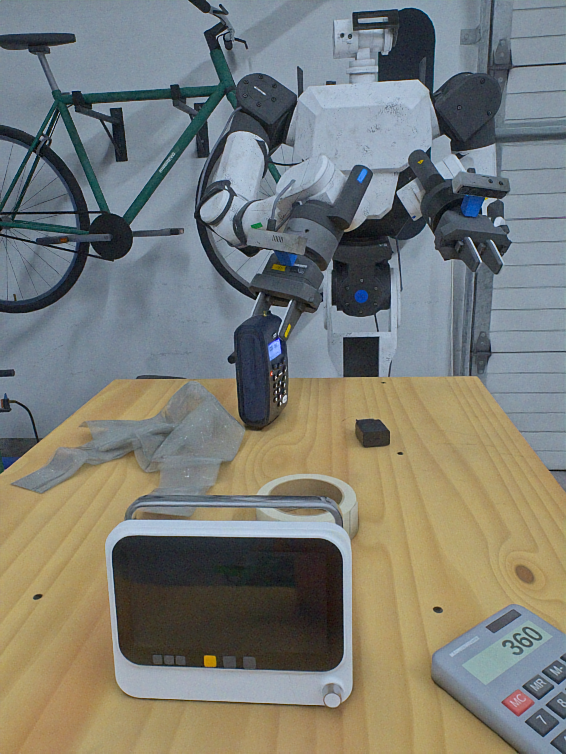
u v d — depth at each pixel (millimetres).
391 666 430
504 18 2052
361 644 452
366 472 730
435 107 1159
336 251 1280
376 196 1197
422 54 2076
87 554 583
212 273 2488
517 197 2225
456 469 728
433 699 401
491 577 524
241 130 1176
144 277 2523
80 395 2723
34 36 1936
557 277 2298
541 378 2426
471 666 403
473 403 949
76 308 2596
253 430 876
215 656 394
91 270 2536
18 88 2340
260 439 843
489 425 858
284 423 898
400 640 455
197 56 2240
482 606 488
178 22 2211
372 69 1147
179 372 2639
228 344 2577
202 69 2252
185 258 2480
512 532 590
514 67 2099
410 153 1147
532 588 507
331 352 1356
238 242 1103
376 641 455
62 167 2075
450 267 2384
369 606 493
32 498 700
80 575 551
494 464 737
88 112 2042
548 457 2527
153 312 2566
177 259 2485
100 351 2646
